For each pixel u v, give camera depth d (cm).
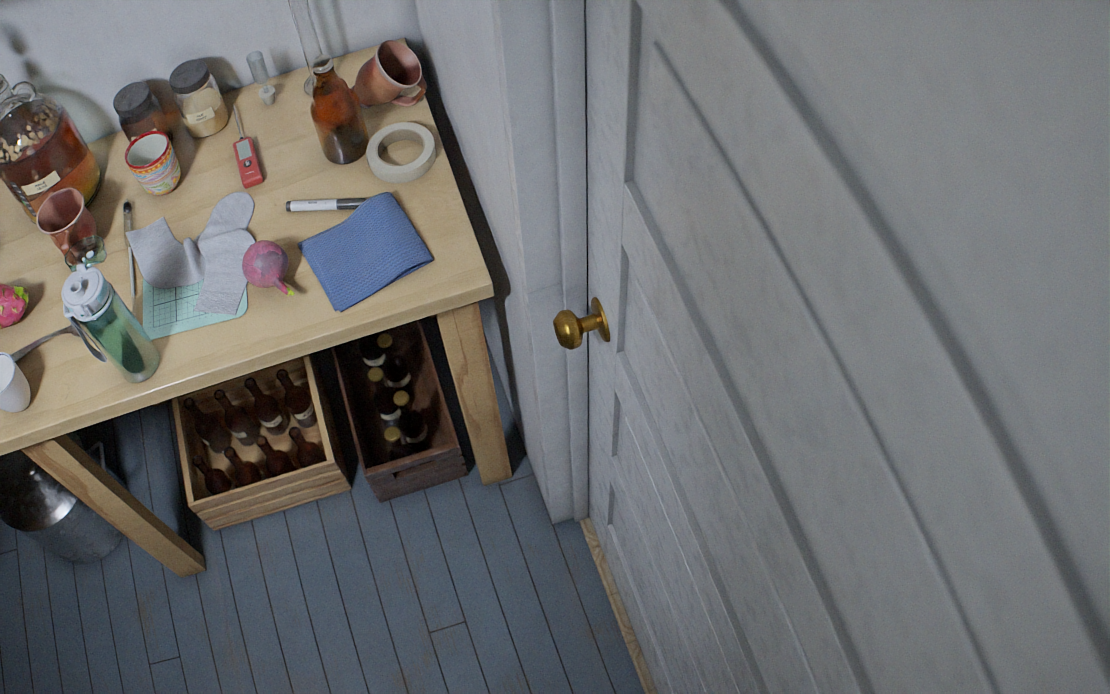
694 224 78.3
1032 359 37.3
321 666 195.5
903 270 46.5
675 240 85.1
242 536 210.8
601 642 198.0
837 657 72.2
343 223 144.4
